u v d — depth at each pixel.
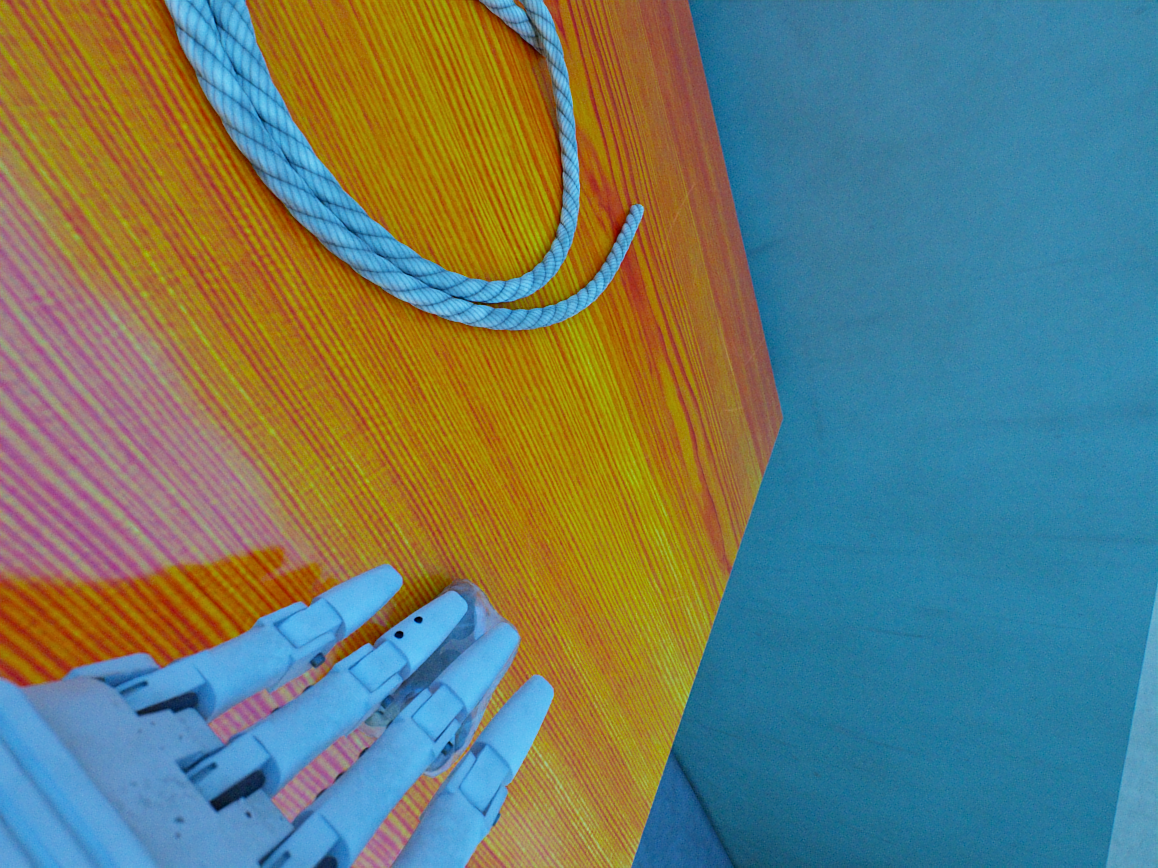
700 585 0.443
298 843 0.080
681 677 0.398
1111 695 0.825
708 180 0.539
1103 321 0.559
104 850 0.052
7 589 0.114
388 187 0.204
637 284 0.383
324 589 0.171
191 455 0.143
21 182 0.120
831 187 0.612
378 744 0.107
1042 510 0.709
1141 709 0.813
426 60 0.225
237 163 0.159
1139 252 0.515
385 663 0.125
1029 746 0.978
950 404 0.688
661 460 0.396
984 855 1.264
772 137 0.612
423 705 0.122
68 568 0.122
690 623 0.420
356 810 0.091
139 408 0.135
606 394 0.334
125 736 0.068
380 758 0.103
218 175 0.154
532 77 0.290
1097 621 0.764
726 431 0.530
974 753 1.067
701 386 0.479
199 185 0.150
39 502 0.118
